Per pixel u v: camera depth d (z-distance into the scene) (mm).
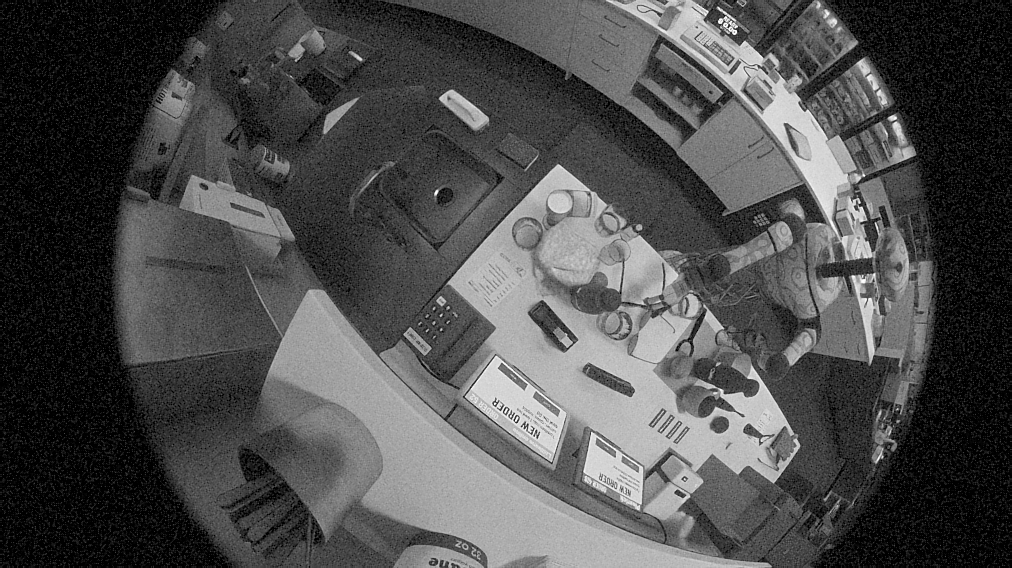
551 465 474
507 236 729
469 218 731
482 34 1745
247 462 92
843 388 1278
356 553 160
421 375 699
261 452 87
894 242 136
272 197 656
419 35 1753
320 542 82
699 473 661
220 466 99
